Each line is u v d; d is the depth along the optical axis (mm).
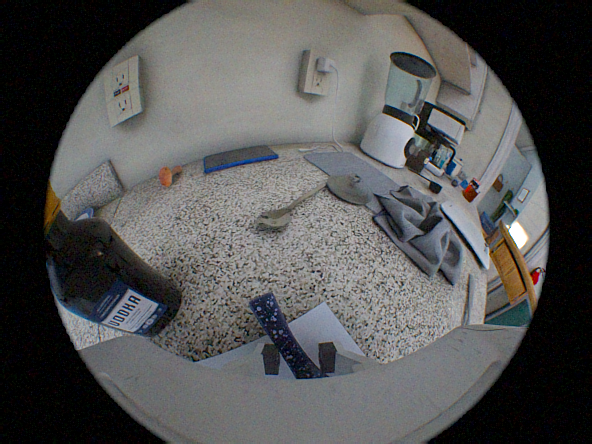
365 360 52
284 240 162
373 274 146
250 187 216
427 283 141
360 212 211
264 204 195
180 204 177
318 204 209
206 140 252
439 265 132
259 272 134
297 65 207
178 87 133
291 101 280
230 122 253
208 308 103
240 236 157
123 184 175
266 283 128
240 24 79
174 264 121
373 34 141
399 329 105
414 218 170
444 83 341
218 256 138
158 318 69
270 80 217
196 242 143
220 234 155
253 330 99
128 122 109
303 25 115
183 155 242
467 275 151
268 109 273
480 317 92
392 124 296
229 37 98
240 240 154
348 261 154
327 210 203
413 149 312
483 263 155
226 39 100
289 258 148
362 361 51
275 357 66
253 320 105
